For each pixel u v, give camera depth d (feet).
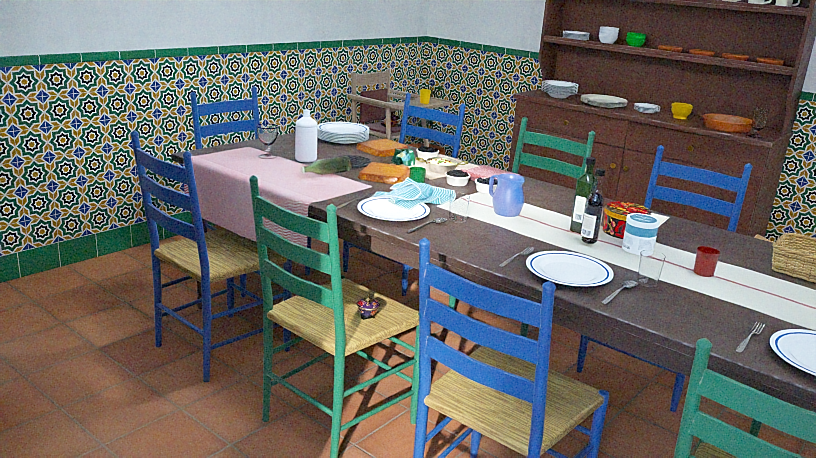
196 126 11.535
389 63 17.205
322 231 6.845
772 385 5.513
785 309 6.644
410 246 7.633
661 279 7.111
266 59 14.333
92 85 11.737
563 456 7.368
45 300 10.997
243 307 9.295
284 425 8.482
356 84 15.440
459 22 17.344
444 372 9.823
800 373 5.556
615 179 14.044
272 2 14.110
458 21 17.356
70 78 11.430
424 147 10.781
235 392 9.047
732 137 12.406
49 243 11.898
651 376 10.090
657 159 10.048
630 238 7.692
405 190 8.801
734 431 4.696
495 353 7.478
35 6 10.769
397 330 7.899
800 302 6.816
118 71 12.015
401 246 7.718
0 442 7.861
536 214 8.756
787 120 12.754
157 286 9.630
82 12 11.328
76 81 11.517
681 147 13.075
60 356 9.555
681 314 6.399
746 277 7.311
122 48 11.995
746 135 12.447
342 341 7.289
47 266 11.972
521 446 6.084
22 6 10.630
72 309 10.788
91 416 8.397
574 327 6.764
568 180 14.697
